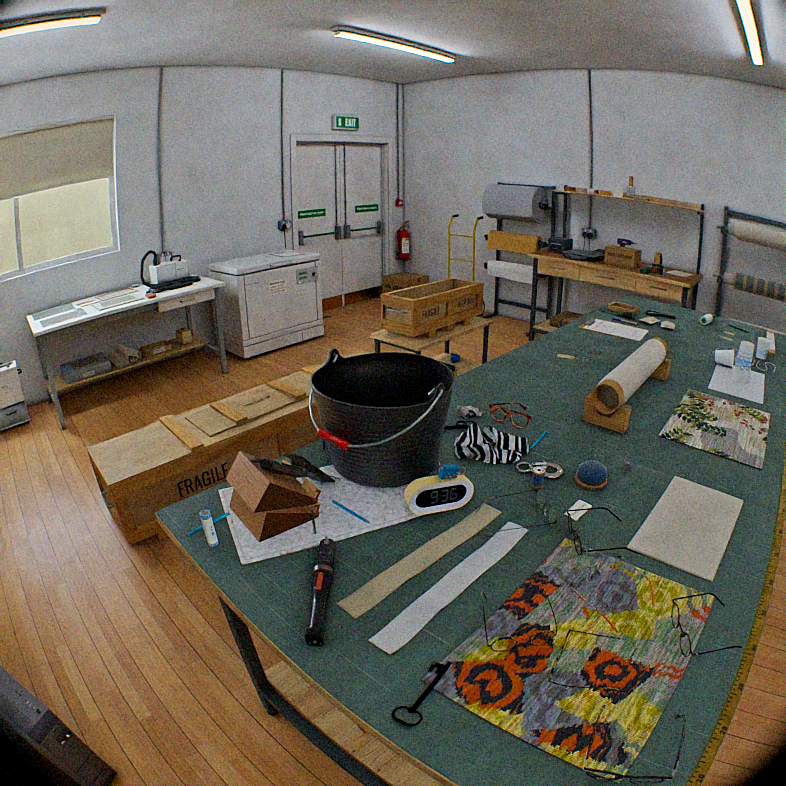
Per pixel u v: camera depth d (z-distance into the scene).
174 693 1.355
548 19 2.833
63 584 1.758
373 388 1.338
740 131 3.304
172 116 3.870
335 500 1.096
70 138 3.217
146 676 1.400
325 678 0.650
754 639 0.597
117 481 1.954
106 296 3.749
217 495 1.103
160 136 3.835
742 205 3.554
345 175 5.699
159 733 1.167
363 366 1.322
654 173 4.099
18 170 2.933
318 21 3.052
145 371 4.294
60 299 3.581
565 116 4.540
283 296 4.628
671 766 0.419
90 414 3.433
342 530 0.998
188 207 4.312
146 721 1.201
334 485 1.152
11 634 1.370
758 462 1.131
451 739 0.541
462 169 5.642
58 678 1.254
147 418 3.407
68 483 2.537
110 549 2.056
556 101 4.543
